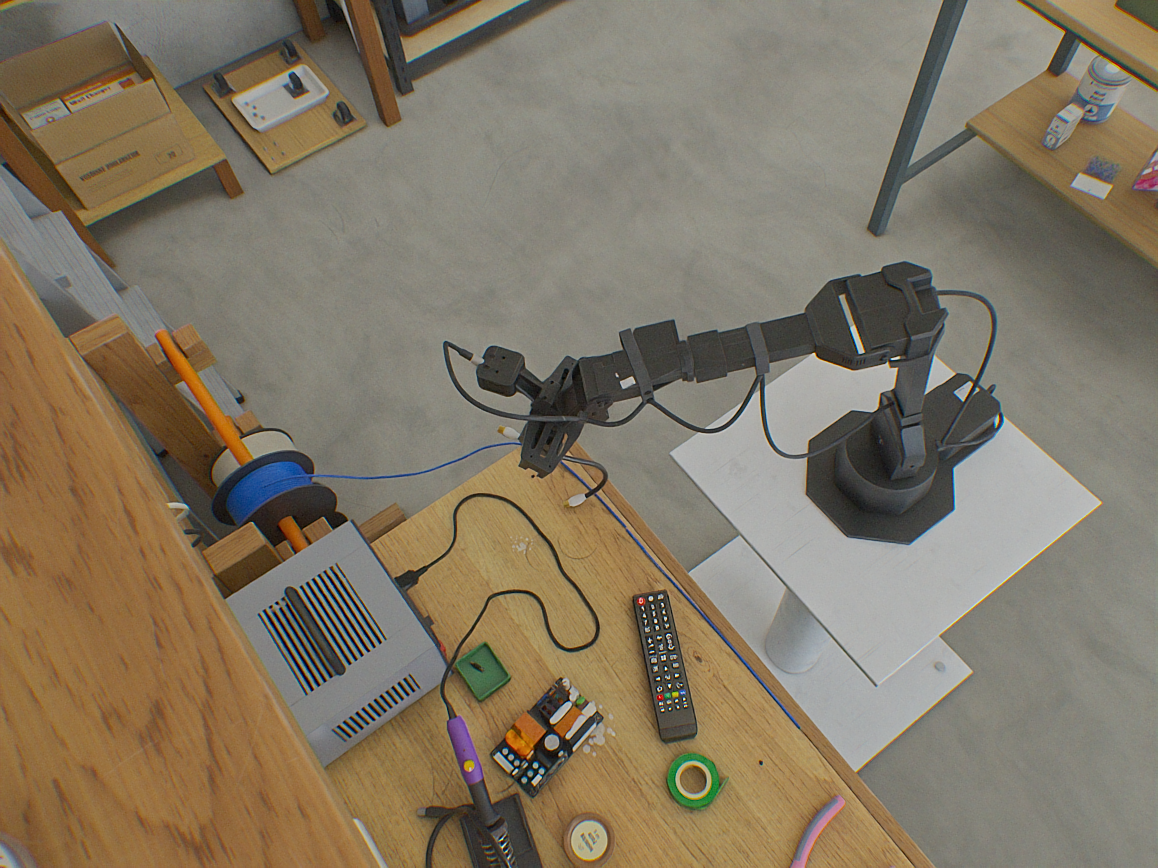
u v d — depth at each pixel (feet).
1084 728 6.766
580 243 8.890
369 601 3.805
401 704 3.960
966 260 8.675
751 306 8.509
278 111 9.636
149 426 5.123
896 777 6.637
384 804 3.876
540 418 3.354
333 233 9.009
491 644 4.166
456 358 8.330
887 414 4.169
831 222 8.924
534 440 3.699
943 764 6.671
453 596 4.272
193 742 1.088
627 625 4.189
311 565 3.884
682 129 9.519
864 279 3.412
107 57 8.462
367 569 3.868
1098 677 6.926
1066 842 6.437
